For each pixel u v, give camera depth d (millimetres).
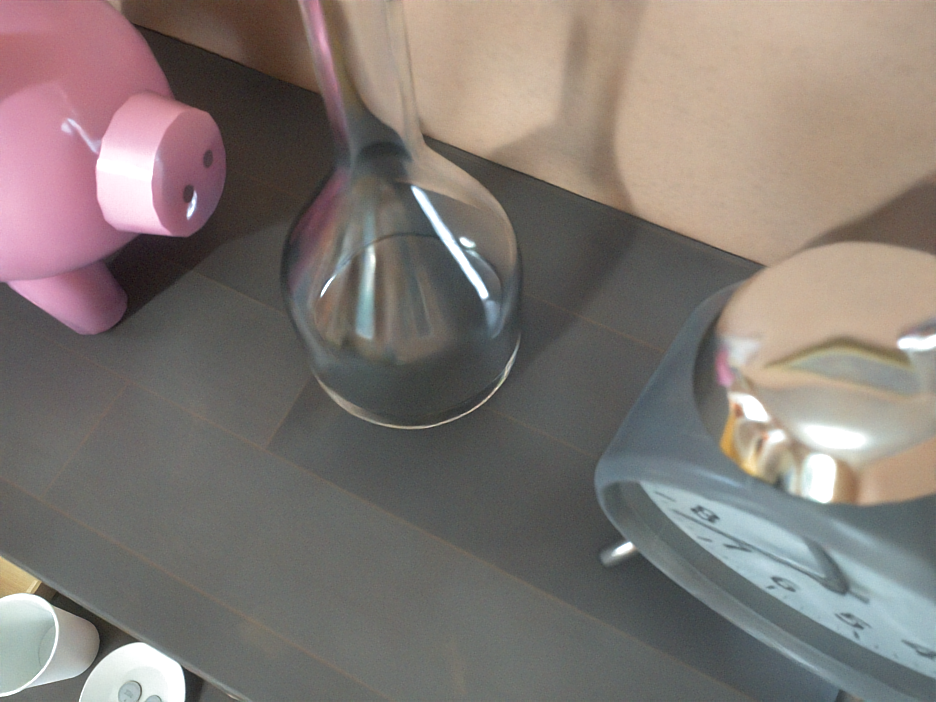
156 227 183
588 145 231
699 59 185
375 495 207
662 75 194
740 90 187
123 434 216
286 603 195
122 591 197
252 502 207
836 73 171
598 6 185
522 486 208
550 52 206
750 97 187
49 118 161
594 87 209
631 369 224
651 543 172
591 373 223
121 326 232
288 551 201
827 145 189
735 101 191
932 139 174
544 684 186
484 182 255
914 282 91
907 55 159
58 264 186
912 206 193
